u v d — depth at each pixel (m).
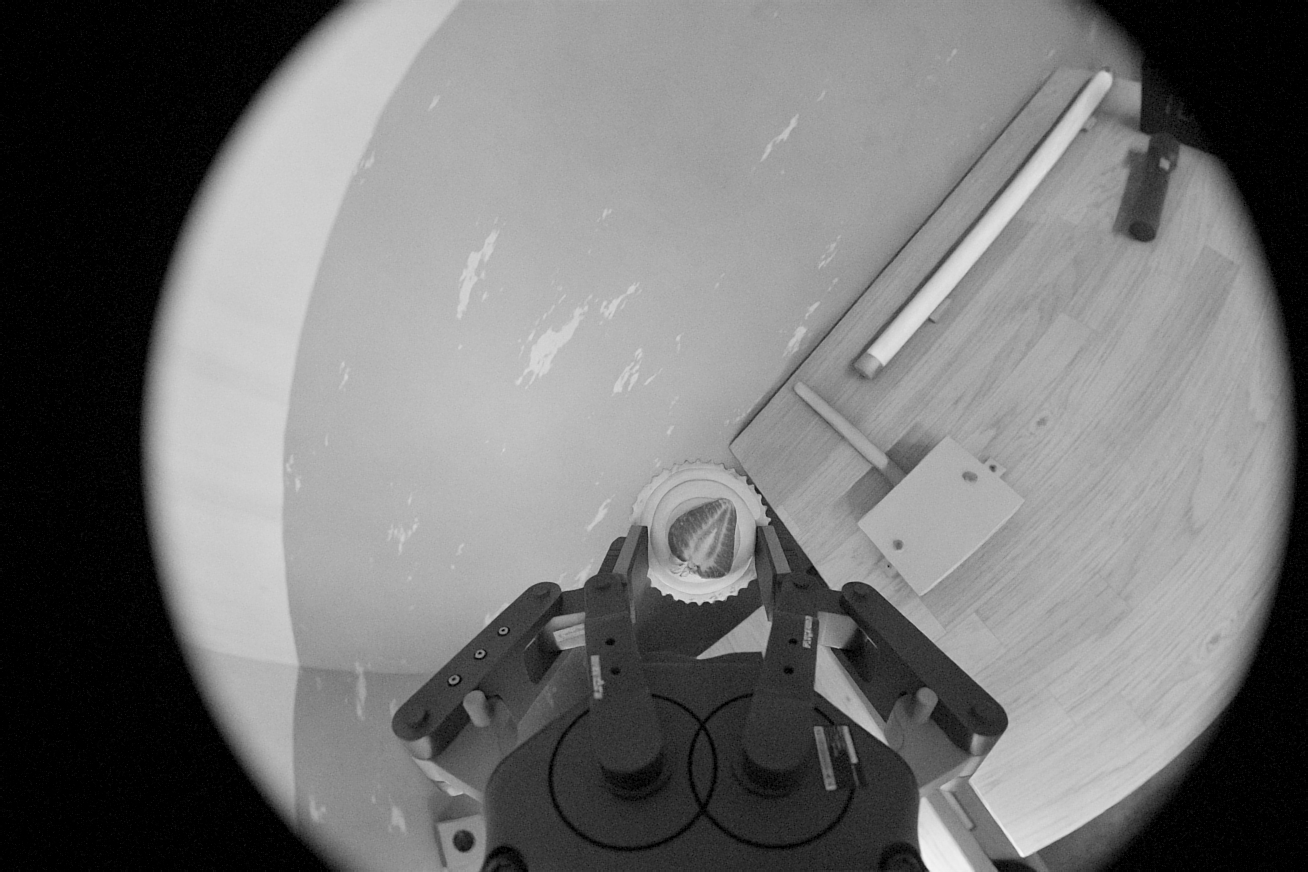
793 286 0.383
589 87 0.189
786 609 0.095
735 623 1.182
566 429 0.369
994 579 0.248
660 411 0.414
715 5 0.175
